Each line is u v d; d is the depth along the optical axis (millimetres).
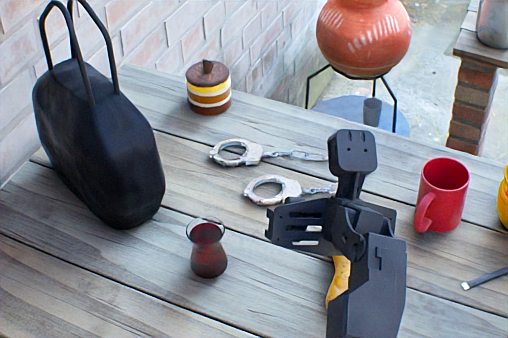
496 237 1237
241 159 1380
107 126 1146
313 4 2805
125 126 1159
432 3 3748
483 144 2628
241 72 2357
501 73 3288
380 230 801
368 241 736
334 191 1322
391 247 745
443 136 2977
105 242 1253
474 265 1195
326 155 1399
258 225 1275
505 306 1131
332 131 1449
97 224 1283
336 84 3237
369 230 788
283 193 1316
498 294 1149
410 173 1358
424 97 3165
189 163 1393
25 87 1406
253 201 1309
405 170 1364
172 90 1558
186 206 1311
